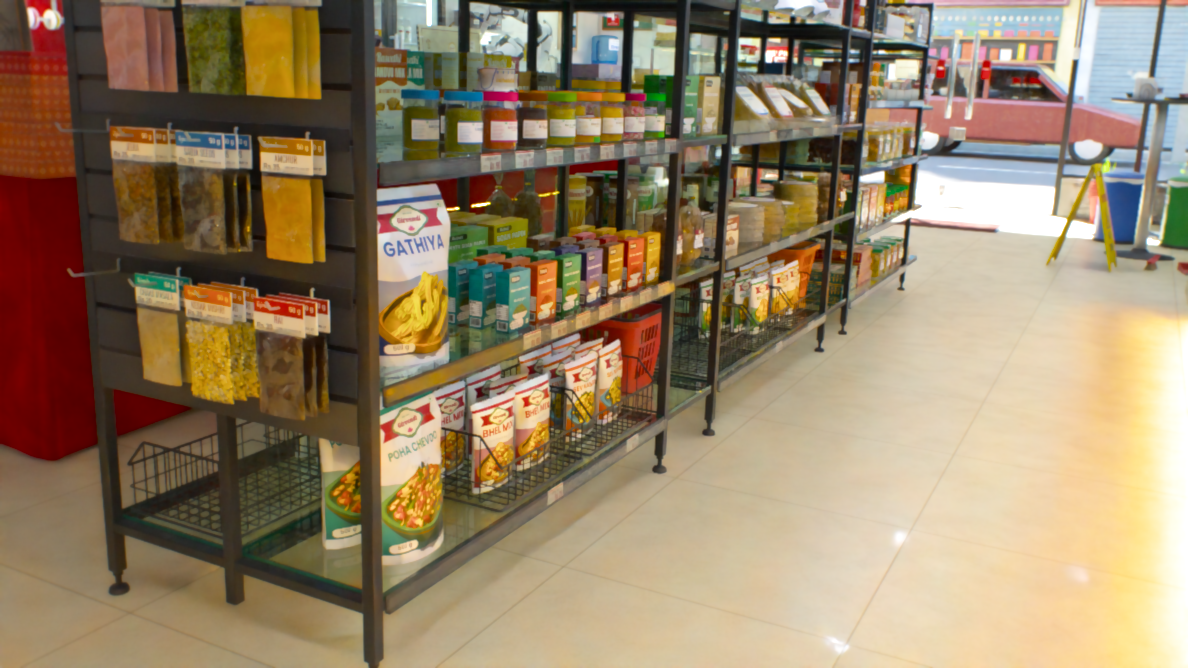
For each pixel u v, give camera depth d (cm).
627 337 280.0
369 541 168.3
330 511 187.7
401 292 175.1
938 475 280.3
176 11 165.9
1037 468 287.9
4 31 296.4
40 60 254.0
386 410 182.1
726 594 211.0
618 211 306.1
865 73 412.6
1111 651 194.0
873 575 221.3
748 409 332.2
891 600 210.7
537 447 217.2
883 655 190.1
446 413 219.8
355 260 158.8
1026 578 222.2
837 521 248.4
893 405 341.3
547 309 213.6
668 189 258.8
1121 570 227.4
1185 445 311.1
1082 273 608.0
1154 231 801.8
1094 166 617.3
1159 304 523.5
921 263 625.1
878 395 351.9
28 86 253.7
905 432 314.7
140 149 164.2
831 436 308.9
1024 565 228.3
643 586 213.2
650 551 229.3
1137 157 852.6
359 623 195.3
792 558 228.1
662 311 266.0
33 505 242.8
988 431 318.1
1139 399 357.1
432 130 185.8
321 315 160.1
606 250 235.4
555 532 237.3
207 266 173.7
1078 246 717.1
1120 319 485.1
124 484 256.7
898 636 196.9
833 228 393.5
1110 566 229.2
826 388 358.2
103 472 197.7
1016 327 461.4
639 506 253.4
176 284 170.2
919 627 200.5
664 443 274.1
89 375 275.5
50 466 266.6
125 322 186.3
